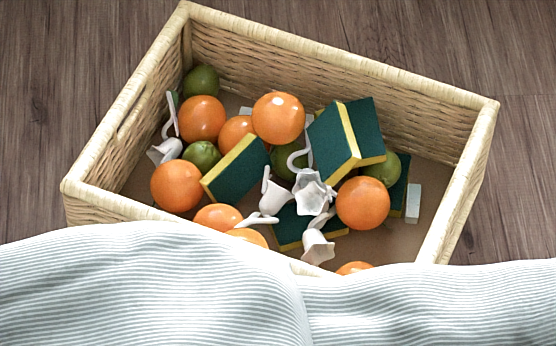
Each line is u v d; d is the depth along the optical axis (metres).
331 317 1.313
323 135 2.098
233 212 2.049
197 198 2.089
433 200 2.160
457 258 2.122
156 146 2.156
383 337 1.290
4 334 1.197
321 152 2.092
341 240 2.111
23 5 2.437
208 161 2.127
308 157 2.143
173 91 2.212
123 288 1.205
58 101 2.301
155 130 2.232
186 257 1.238
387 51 2.383
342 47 2.387
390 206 2.123
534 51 2.392
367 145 2.096
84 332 1.186
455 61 2.373
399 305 1.308
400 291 1.319
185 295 1.204
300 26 2.415
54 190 2.187
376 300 1.319
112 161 2.094
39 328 1.195
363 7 2.447
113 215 1.967
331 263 2.085
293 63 2.362
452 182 1.967
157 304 1.192
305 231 2.064
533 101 2.321
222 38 2.197
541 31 2.423
